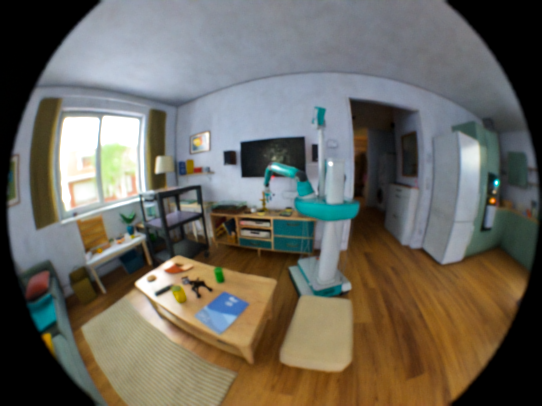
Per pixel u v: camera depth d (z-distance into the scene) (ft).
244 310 2.411
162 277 3.040
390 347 1.820
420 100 4.100
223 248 7.687
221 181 8.045
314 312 2.541
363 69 4.407
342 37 2.765
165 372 1.317
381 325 2.586
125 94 3.920
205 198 8.597
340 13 1.651
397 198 7.378
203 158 8.063
